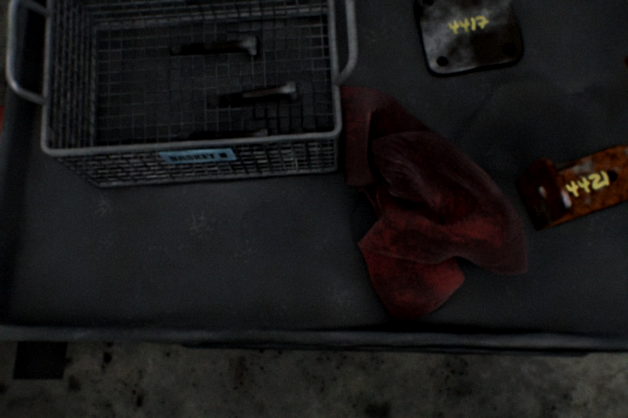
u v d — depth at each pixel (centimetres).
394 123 57.4
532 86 58.1
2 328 51.8
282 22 61.0
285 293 54.8
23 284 56.3
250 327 54.0
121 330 51.3
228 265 55.7
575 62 58.4
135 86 60.2
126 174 55.2
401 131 57.2
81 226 57.2
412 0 60.8
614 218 54.8
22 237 57.2
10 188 55.6
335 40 49.5
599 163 55.4
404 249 50.2
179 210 57.1
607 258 54.1
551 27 59.3
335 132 47.7
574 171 55.4
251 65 59.8
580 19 59.4
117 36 61.6
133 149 48.3
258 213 56.6
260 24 61.1
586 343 49.1
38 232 57.3
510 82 58.3
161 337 51.0
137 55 61.0
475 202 50.8
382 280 52.4
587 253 54.3
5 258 54.9
